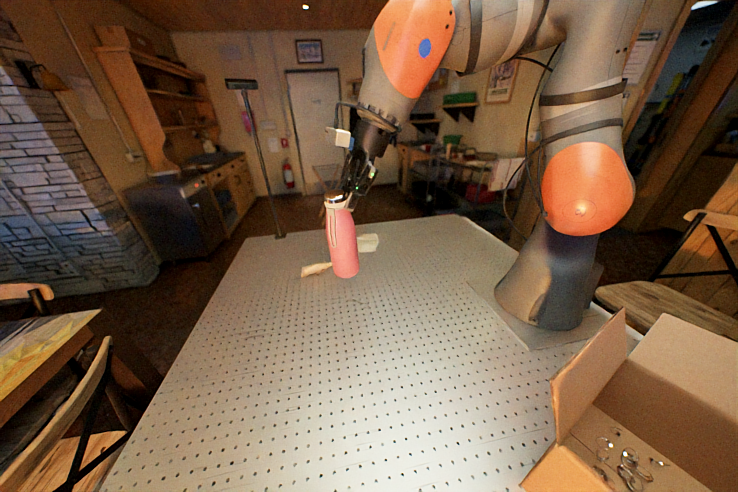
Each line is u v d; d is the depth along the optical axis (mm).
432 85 3686
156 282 2351
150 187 2164
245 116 3848
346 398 543
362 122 432
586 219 498
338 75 3821
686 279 1303
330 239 531
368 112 404
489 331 685
